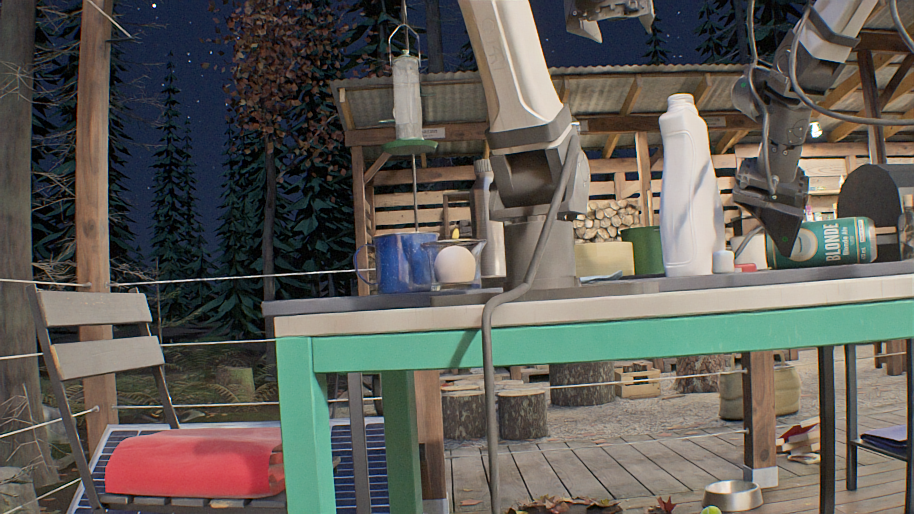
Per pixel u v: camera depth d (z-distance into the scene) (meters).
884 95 5.044
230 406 6.030
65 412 1.142
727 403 3.976
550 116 0.678
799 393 3.969
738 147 7.782
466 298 0.701
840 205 2.380
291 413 0.597
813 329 0.517
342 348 0.591
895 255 2.053
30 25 3.291
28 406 2.973
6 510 2.317
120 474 1.140
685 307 0.536
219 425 2.416
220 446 1.175
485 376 0.531
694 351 0.535
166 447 1.185
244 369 6.123
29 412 3.156
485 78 0.673
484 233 1.471
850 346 2.370
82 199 2.580
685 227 1.032
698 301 0.535
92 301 1.308
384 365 0.584
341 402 6.063
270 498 1.130
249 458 1.138
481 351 0.568
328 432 0.617
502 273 1.467
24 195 3.244
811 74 0.906
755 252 1.466
